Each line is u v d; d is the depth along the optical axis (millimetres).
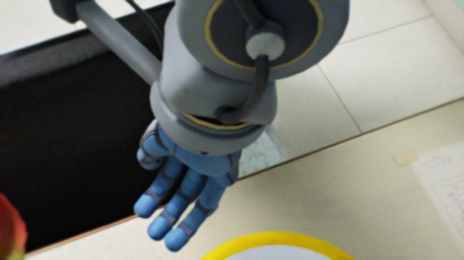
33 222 684
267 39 231
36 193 647
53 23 1723
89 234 600
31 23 1715
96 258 586
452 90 1739
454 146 699
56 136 589
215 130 304
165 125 312
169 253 596
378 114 1666
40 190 646
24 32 1696
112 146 652
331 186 655
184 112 290
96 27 308
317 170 664
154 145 377
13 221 441
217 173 346
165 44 303
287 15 233
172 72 281
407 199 656
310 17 235
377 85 1721
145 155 413
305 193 647
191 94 278
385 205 649
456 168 683
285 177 655
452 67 1786
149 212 445
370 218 639
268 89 280
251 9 223
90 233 600
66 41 578
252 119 295
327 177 660
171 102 285
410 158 684
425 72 1765
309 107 1656
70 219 713
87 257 586
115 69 568
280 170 659
